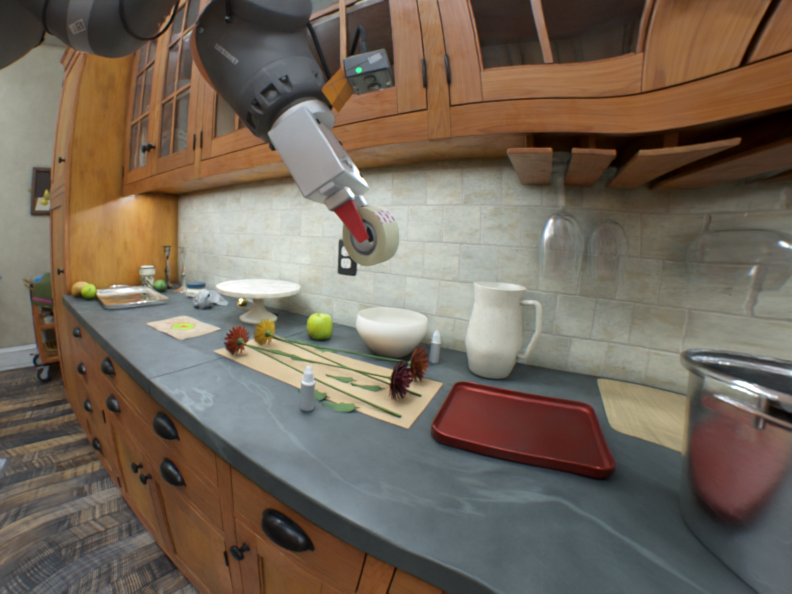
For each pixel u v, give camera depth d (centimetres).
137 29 29.1
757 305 38.7
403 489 33.4
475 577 19.6
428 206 83.8
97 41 28.5
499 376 61.0
